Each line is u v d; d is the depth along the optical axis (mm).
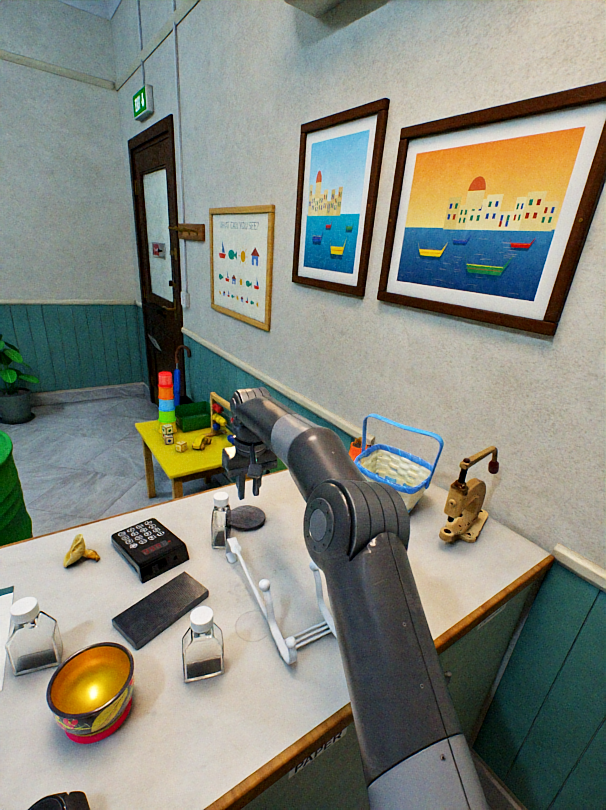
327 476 473
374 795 320
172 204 2545
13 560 769
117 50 2971
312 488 480
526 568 877
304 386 1694
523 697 1072
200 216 2265
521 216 867
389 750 320
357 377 1408
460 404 1084
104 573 760
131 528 849
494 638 960
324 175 1355
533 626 1012
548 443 911
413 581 405
